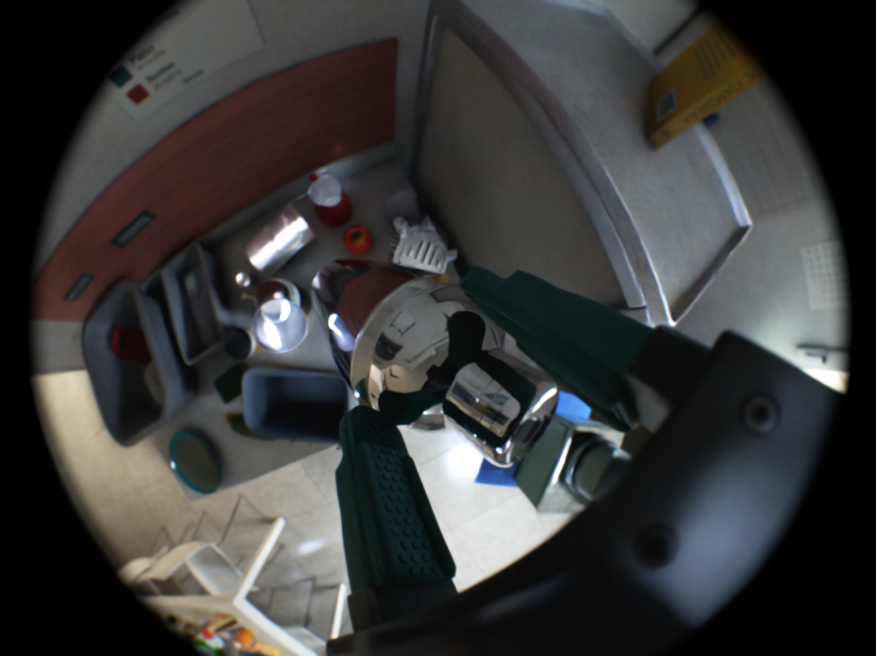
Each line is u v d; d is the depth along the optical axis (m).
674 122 0.167
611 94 0.201
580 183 0.196
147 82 0.122
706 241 0.213
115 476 0.975
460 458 1.487
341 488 0.071
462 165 0.396
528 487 0.603
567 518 1.597
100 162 0.146
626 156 0.194
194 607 0.481
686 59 0.143
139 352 0.407
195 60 0.145
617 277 0.209
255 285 0.515
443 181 0.496
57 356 0.283
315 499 1.323
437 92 0.331
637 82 0.217
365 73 0.318
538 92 0.174
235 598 0.572
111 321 0.366
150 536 0.987
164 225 0.344
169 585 0.666
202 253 0.438
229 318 0.490
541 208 0.283
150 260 0.385
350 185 0.576
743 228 0.238
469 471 1.491
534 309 0.060
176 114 0.192
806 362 0.525
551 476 0.540
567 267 0.292
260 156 0.373
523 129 0.236
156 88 0.138
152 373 0.431
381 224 0.584
